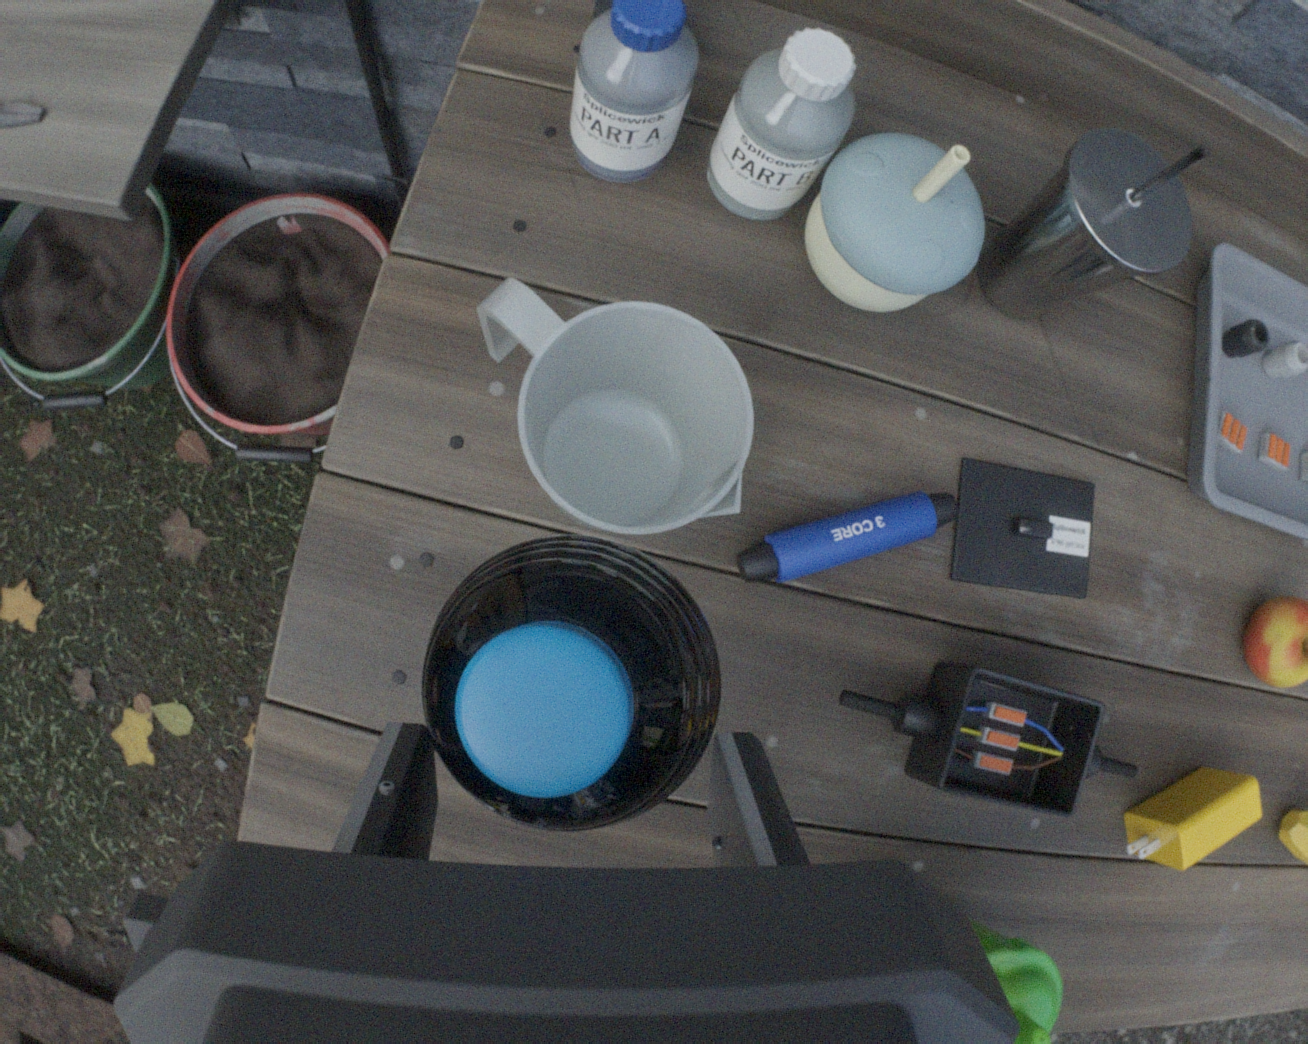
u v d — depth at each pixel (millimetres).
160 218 1080
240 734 1245
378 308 474
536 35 506
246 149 1093
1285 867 516
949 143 536
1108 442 527
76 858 1172
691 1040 87
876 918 103
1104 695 507
